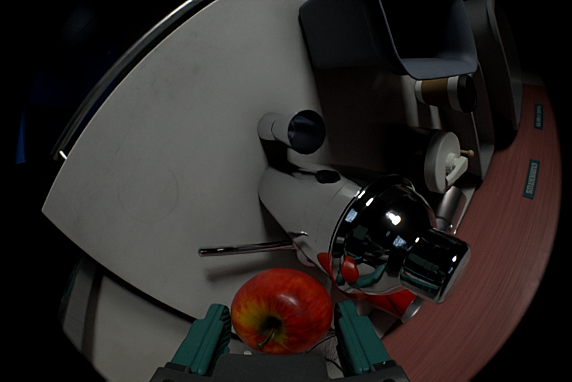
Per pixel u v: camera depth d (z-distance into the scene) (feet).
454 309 1.150
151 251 0.755
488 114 1.424
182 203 0.783
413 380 0.968
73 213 0.585
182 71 0.689
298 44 0.852
